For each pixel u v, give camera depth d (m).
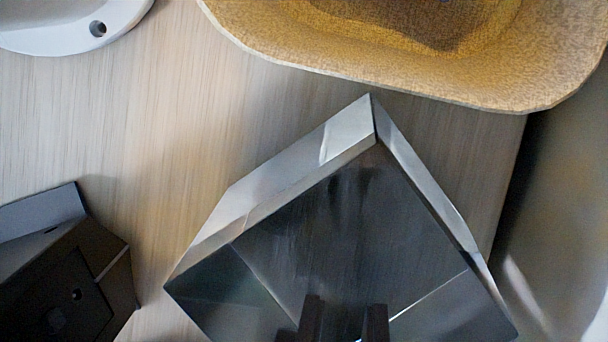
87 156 0.279
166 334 0.306
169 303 0.302
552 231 0.254
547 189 0.268
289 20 0.243
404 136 0.283
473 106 0.179
